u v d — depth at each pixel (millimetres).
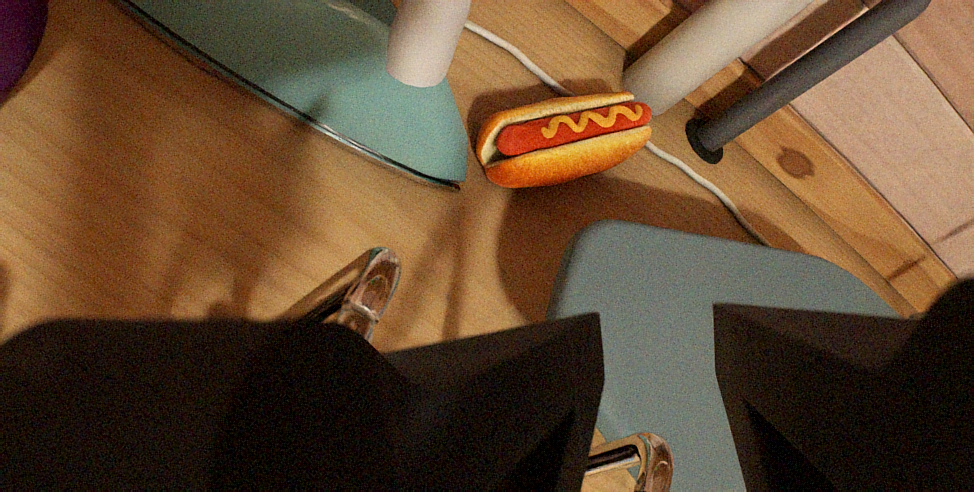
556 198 479
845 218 671
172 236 324
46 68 317
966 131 567
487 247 428
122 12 355
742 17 485
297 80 366
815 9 534
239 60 361
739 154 642
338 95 370
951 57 518
